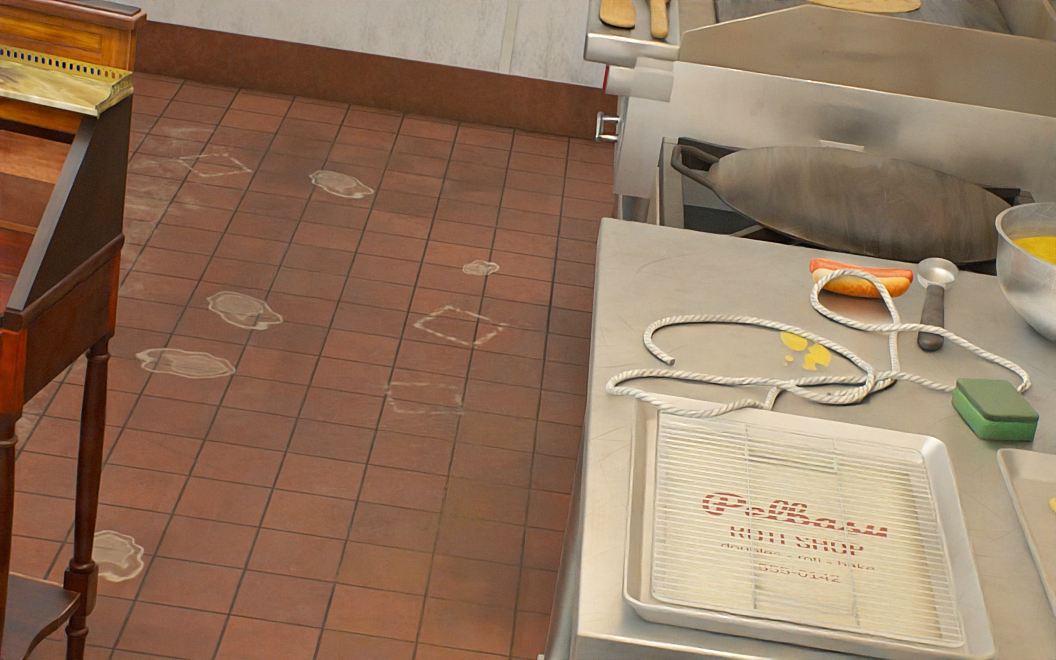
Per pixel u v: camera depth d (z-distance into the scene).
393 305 4.904
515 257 5.279
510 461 4.273
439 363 4.650
